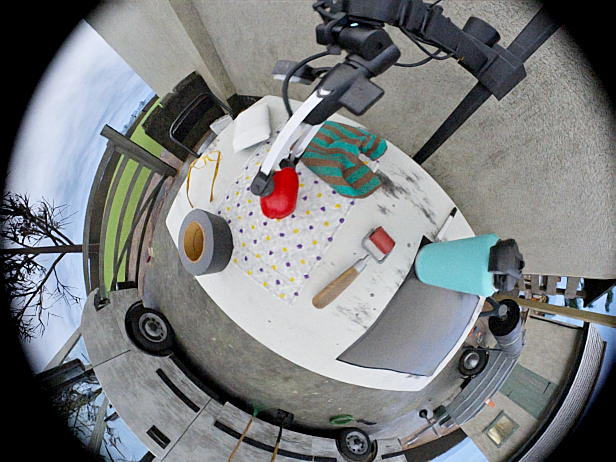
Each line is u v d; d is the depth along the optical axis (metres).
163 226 1.064
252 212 0.307
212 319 0.968
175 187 1.115
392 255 0.301
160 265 1.011
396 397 0.815
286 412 0.778
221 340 0.942
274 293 0.289
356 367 0.269
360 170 0.312
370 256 0.301
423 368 0.254
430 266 0.230
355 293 0.293
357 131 0.307
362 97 0.107
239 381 0.868
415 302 0.287
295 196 0.256
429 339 0.271
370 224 0.308
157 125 0.438
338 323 0.286
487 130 0.182
